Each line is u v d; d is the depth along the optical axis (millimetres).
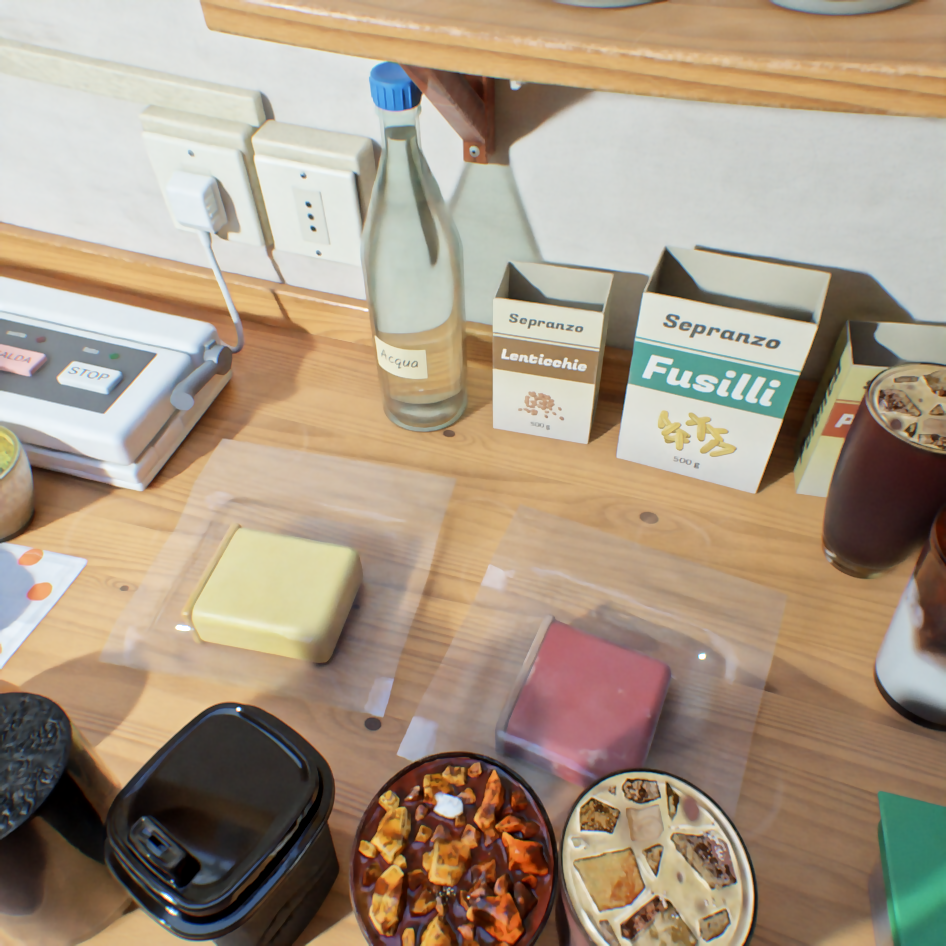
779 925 491
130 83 696
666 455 698
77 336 728
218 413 762
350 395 777
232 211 720
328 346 822
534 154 646
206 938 387
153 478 711
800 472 687
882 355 641
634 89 422
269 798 408
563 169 647
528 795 387
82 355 712
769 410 628
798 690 580
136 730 567
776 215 626
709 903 356
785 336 580
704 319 592
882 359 643
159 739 563
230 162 685
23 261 886
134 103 727
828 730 562
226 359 742
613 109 605
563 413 712
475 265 734
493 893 360
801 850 515
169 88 687
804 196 611
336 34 448
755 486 687
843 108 403
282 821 401
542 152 643
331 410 764
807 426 687
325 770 429
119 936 492
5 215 870
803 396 713
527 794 387
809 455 666
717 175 617
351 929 489
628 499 691
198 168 698
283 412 762
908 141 570
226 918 389
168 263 833
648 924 349
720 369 617
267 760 420
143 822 393
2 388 686
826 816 528
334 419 756
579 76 425
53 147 789
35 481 710
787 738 559
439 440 737
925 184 586
